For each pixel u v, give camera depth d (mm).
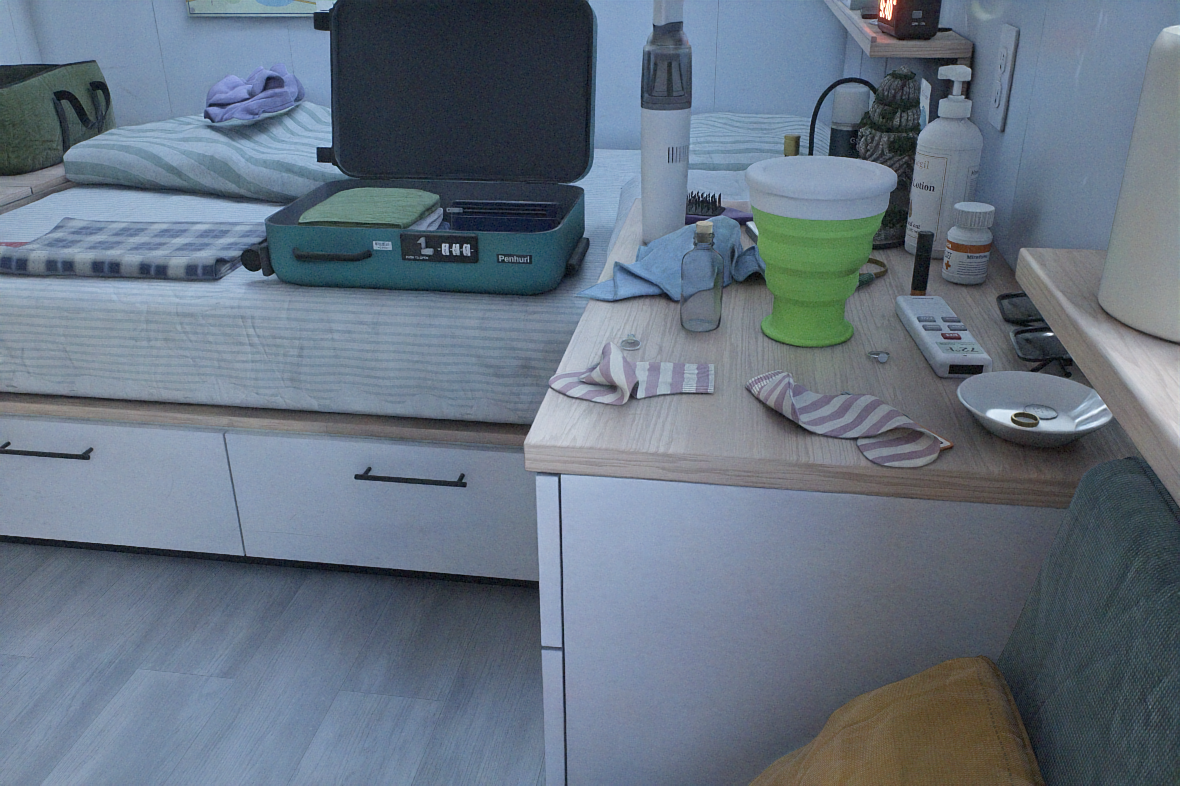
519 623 1851
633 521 774
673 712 845
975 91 1363
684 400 824
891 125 1185
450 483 1742
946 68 1116
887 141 1183
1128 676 519
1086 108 909
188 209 2296
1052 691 592
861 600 770
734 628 800
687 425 783
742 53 2729
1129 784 492
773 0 2662
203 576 1999
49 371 1848
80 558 2063
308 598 1929
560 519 792
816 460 729
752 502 750
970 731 586
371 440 1789
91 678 1730
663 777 877
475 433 1755
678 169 1175
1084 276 532
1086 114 908
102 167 2464
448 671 1734
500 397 1719
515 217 1873
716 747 853
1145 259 447
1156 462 378
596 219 2171
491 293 1733
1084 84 918
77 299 1792
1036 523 720
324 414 1827
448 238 1664
